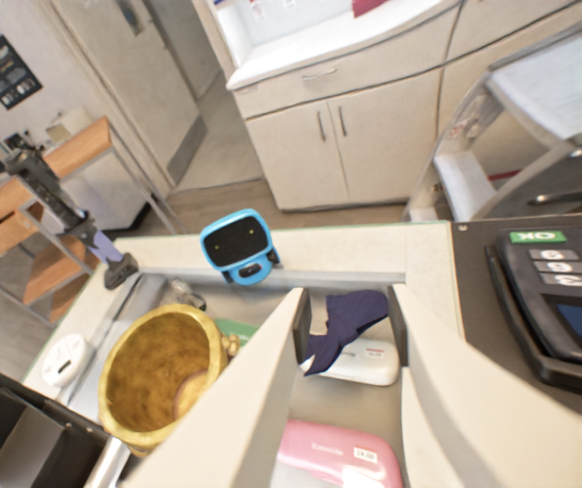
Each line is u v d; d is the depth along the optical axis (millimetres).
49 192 590
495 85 865
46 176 572
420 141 1315
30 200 1540
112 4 2423
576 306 320
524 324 332
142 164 2701
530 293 333
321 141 1502
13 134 2957
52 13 2018
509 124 1188
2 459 406
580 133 656
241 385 67
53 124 2299
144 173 2100
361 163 1509
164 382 456
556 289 331
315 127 1461
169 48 3979
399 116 1274
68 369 594
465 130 988
